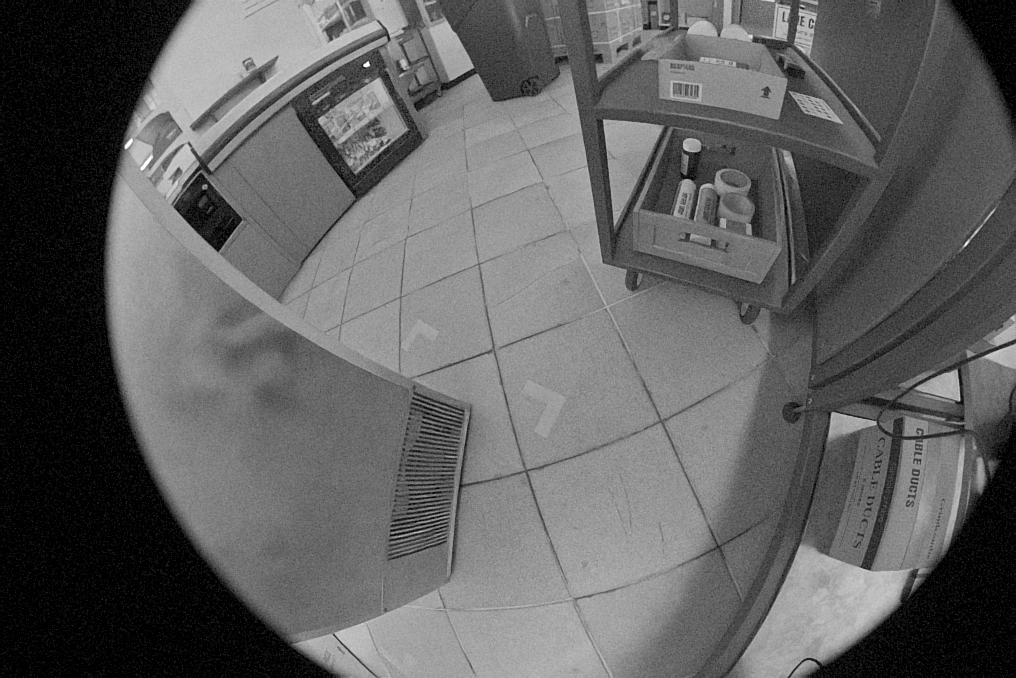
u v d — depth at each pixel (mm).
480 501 511
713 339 654
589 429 586
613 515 462
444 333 803
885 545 118
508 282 874
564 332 743
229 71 807
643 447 541
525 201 1099
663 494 470
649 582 352
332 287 1046
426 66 2552
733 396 562
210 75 663
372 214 1331
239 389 152
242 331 169
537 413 627
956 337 116
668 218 515
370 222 1286
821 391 385
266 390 186
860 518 197
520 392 664
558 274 859
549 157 1272
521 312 802
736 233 466
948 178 135
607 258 641
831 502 267
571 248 911
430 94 2828
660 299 749
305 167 1099
